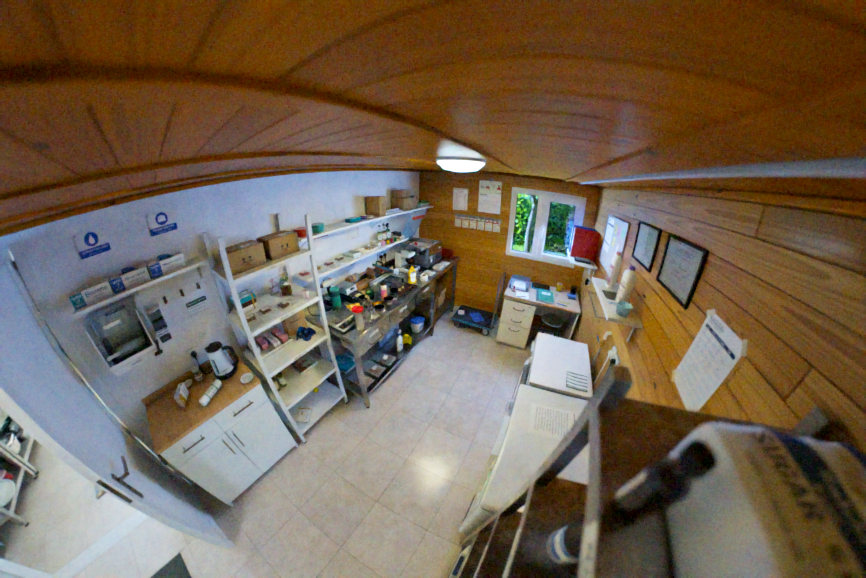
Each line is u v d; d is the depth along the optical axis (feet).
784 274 0.594
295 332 5.668
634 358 2.905
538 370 4.657
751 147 0.397
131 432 2.259
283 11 0.275
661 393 1.894
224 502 2.989
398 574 2.590
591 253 7.001
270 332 5.618
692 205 1.833
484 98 0.919
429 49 0.514
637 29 0.233
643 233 3.332
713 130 0.418
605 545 0.355
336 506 3.862
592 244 6.886
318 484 4.309
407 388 7.634
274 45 0.388
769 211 0.718
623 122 0.790
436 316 10.737
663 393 1.854
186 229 3.296
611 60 0.378
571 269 8.786
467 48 0.495
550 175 6.391
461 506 3.993
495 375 8.095
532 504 1.161
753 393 0.683
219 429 3.141
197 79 0.383
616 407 0.844
